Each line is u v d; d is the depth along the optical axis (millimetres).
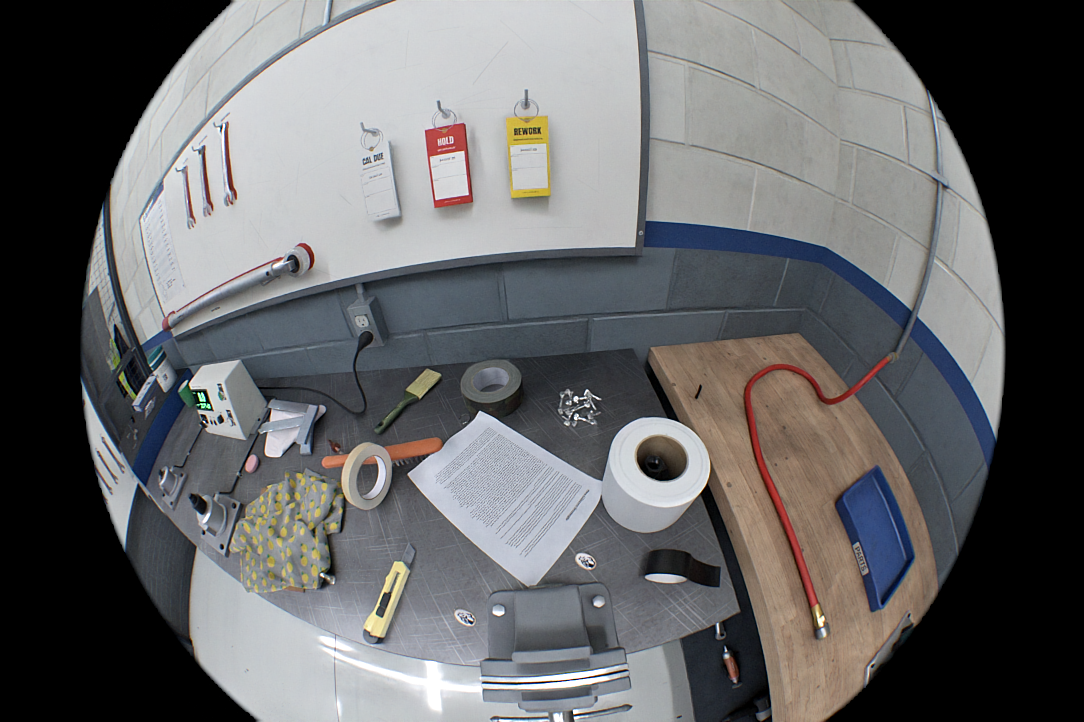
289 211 419
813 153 415
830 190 471
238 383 488
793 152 427
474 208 495
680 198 526
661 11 258
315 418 542
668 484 339
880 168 256
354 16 190
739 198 520
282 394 638
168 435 395
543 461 500
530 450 520
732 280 652
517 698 131
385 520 397
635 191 495
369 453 402
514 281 619
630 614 278
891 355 337
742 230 568
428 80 333
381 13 208
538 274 614
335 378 695
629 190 494
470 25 272
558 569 345
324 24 174
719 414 551
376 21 218
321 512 366
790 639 155
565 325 697
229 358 637
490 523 407
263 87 211
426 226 503
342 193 430
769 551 299
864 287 455
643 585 311
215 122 188
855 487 293
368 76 298
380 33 242
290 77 231
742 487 409
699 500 408
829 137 368
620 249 564
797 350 703
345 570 309
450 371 707
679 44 309
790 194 499
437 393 646
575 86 368
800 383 591
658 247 593
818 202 501
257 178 346
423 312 640
